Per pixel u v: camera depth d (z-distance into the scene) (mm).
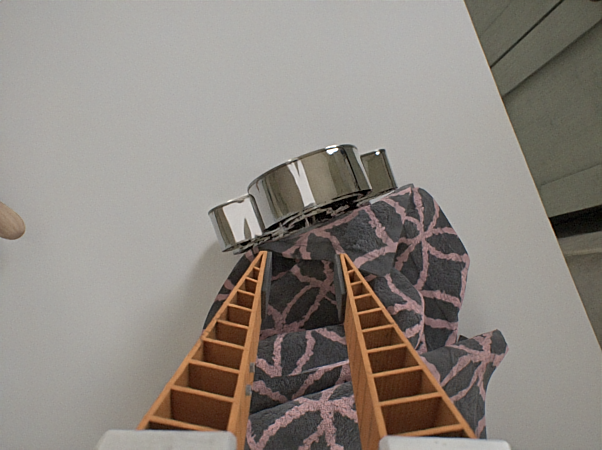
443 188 332
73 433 276
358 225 282
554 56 644
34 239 291
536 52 672
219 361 121
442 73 348
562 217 1166
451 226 324
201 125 318
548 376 318
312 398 244
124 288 293
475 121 345
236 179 314
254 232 233
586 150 649
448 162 336
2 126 301
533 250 333
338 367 254
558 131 688
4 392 275
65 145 304
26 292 286
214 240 305
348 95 336
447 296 307
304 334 281
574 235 746
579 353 324
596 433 315
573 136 664
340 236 277
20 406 275
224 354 120
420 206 310
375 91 339
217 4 335
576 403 317
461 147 340
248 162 317
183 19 330
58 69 312
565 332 325
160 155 311
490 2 742
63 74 312
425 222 314
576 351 324
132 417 281
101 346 286
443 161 336
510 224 334
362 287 157
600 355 325
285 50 335
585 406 318
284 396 252
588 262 485
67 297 288
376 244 278
